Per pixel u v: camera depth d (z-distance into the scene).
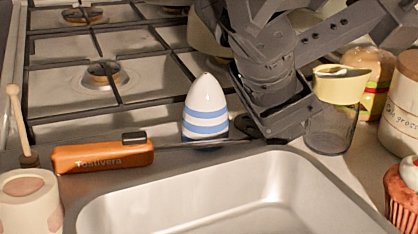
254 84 0.377
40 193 0.326
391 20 0.357
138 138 0.420
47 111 0.593
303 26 0.770
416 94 0.418
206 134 0.455
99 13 0.976
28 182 0.339
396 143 0.455
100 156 0.417
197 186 0.347
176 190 0.339
